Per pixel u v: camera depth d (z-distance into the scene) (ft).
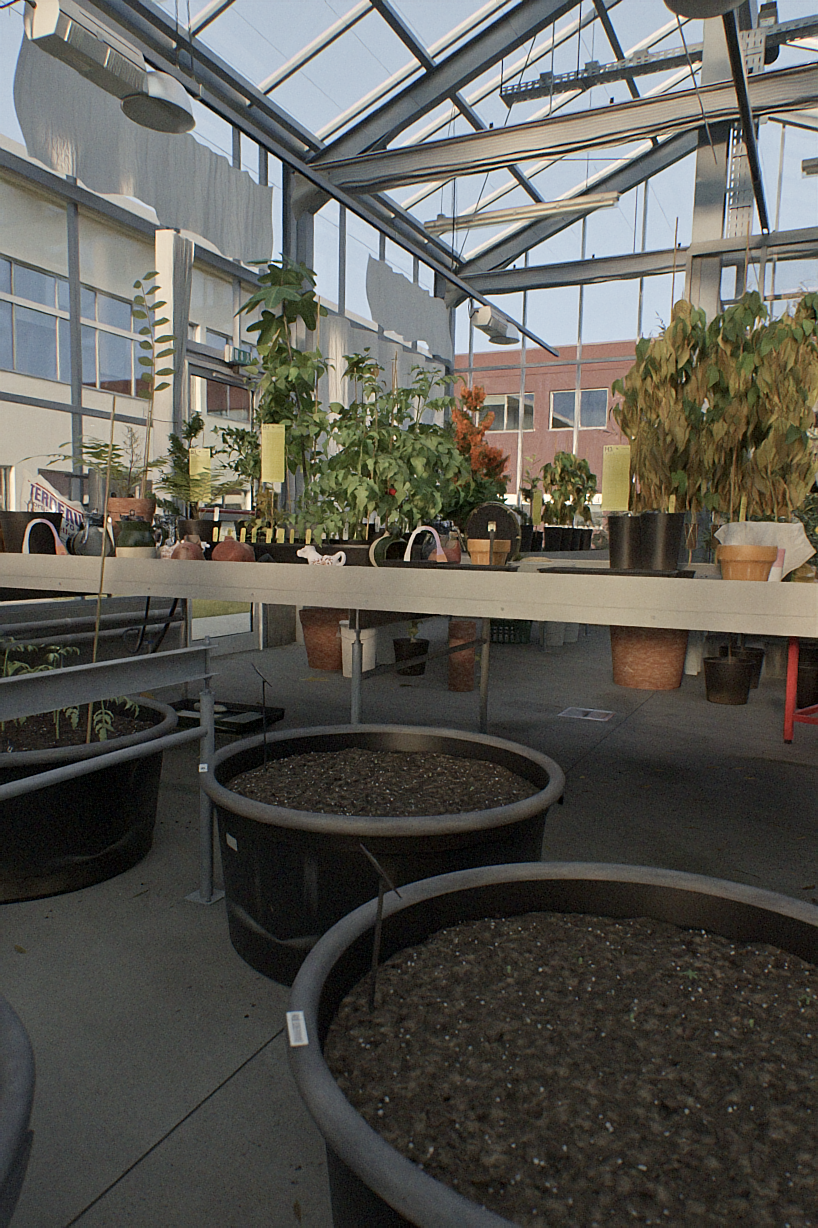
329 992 3.459
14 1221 3.716
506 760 7.126
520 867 4.435
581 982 3.766
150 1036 5.040
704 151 18.224
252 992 5.529
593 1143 2.789
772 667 18.957
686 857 8.032
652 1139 2.797
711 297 18.350
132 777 7.279
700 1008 3.567
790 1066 3.205
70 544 11.859
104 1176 3.967
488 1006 3.540
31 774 6.613
